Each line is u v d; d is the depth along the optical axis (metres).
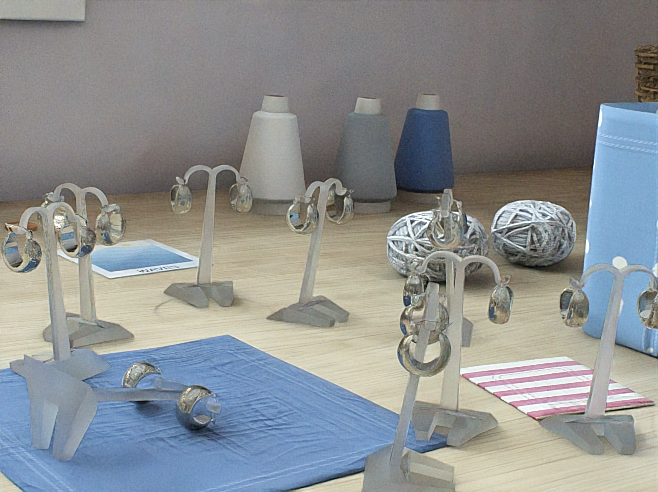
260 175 1.023
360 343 0.697
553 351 0.706
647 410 0.619
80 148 1.051
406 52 1.228
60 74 1.025
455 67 1.270
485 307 0.790
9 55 0.996
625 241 0.710
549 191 1.232
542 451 0.556
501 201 1.161
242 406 0.585
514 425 0.586
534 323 0.760
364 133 1.052
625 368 0.684
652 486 0.526
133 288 0.780
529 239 0.885
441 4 1.240
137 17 1.053
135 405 0.577
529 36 1.319
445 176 1.125
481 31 1.279
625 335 0.716
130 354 0.649
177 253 0.874
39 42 1.008
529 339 0.726
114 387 0.598
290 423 0.567
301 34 1.152
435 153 1.118
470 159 1.311
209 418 0.553
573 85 1.374
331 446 0.544
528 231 0.886
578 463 0.545
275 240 0.939
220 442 0.540
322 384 0.623
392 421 0.578
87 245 0.605
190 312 0.736
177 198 0.733
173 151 1.103
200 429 0.549
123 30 1.048
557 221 0.886
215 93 1.114
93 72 1.041
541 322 0.764
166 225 0.966
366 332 0.719
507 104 1.324
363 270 0.864
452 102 1.278
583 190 1.251
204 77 1.104
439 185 1.122
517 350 0.704
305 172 1.191
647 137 0.690
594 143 1.416
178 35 1.079
